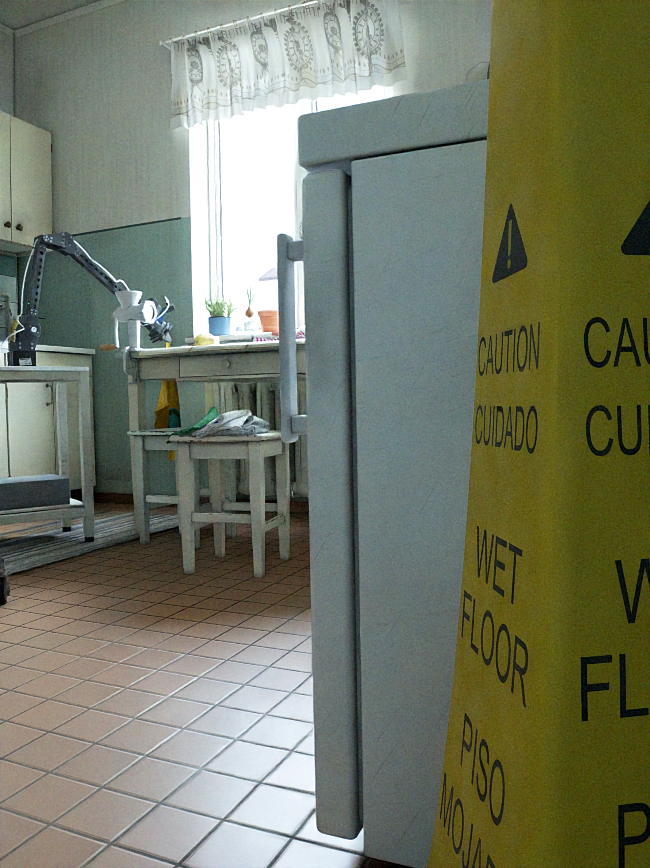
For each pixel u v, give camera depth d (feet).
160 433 8.601
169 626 5.599
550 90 1.242
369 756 2.494
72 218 12.903
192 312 11.937
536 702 1.222
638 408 1.219
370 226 2.400
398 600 2.423
